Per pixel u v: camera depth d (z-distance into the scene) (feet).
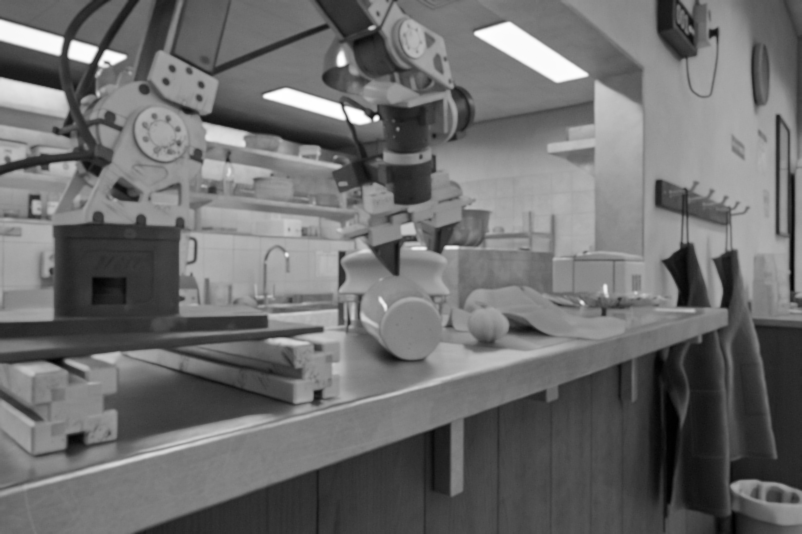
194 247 10.203
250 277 11.897
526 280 5.021
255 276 11.992
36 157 1.253
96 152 1.334
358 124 20.085
